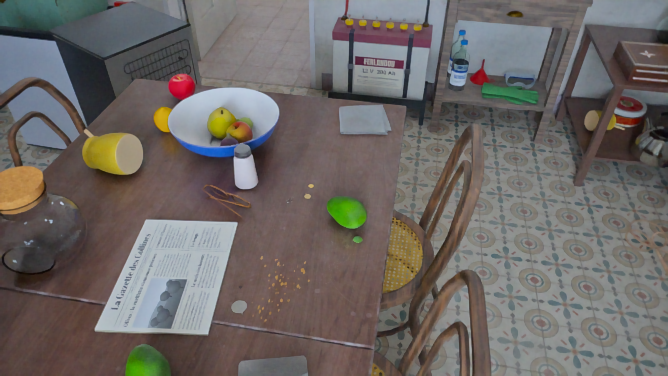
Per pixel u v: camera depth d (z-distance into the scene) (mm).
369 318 950
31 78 1410
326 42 2902
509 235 2170
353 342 910
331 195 1216
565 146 2677
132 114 1480
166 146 1361
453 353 1736
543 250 2106
